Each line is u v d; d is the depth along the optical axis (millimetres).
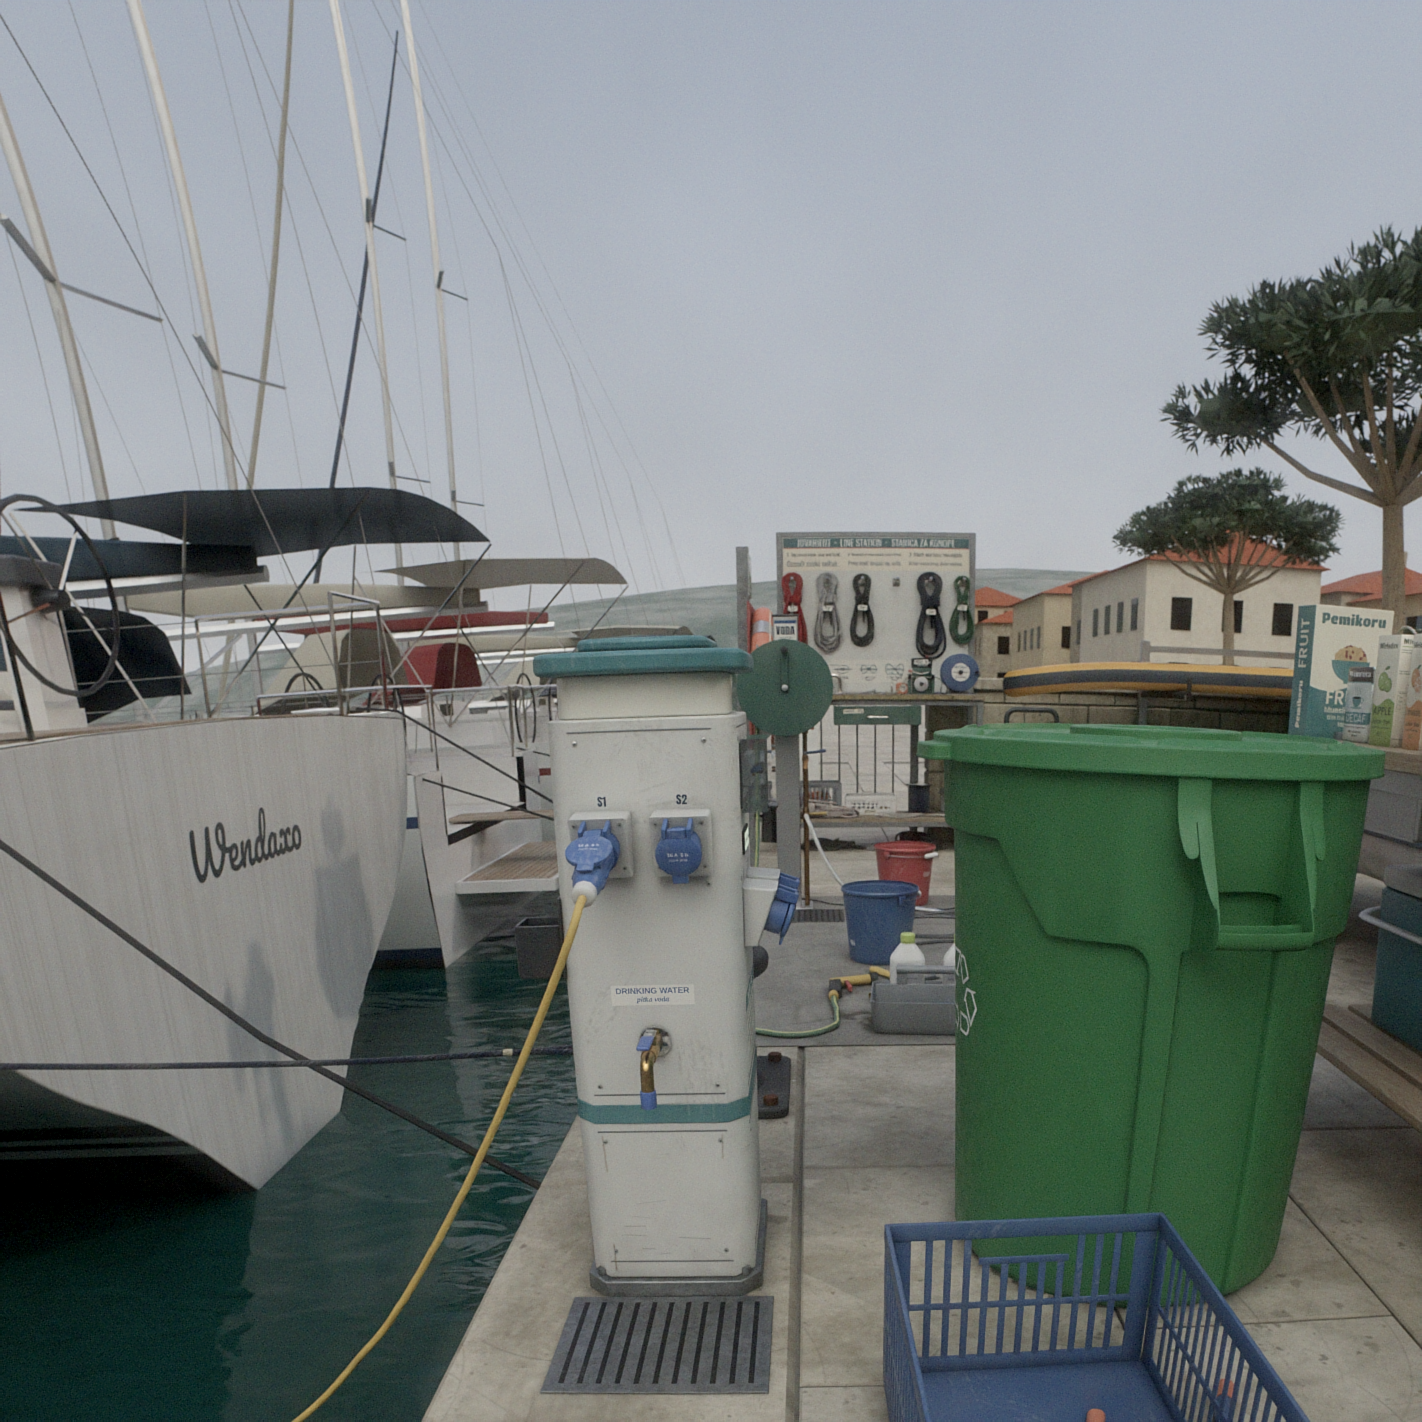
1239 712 6356
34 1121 3223
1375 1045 2111
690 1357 1558
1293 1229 1907
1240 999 1470
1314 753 1324
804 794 4506
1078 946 1482
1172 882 1389
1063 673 5675
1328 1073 2685
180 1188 4031
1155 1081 1499
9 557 4265
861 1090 2592
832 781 6414
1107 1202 1604
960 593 5980
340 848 4899
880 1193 2073
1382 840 3156
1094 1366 1519
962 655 5818
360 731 5083
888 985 3037
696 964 1536
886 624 6075
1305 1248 1840
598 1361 1545
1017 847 1479
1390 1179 2096
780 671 4093
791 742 4406
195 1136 3654
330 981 4815
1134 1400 1441
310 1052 4606
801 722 4167
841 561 5939
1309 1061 1617
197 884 3661
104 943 3124
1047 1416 1414
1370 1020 2292
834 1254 1854
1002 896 1548
